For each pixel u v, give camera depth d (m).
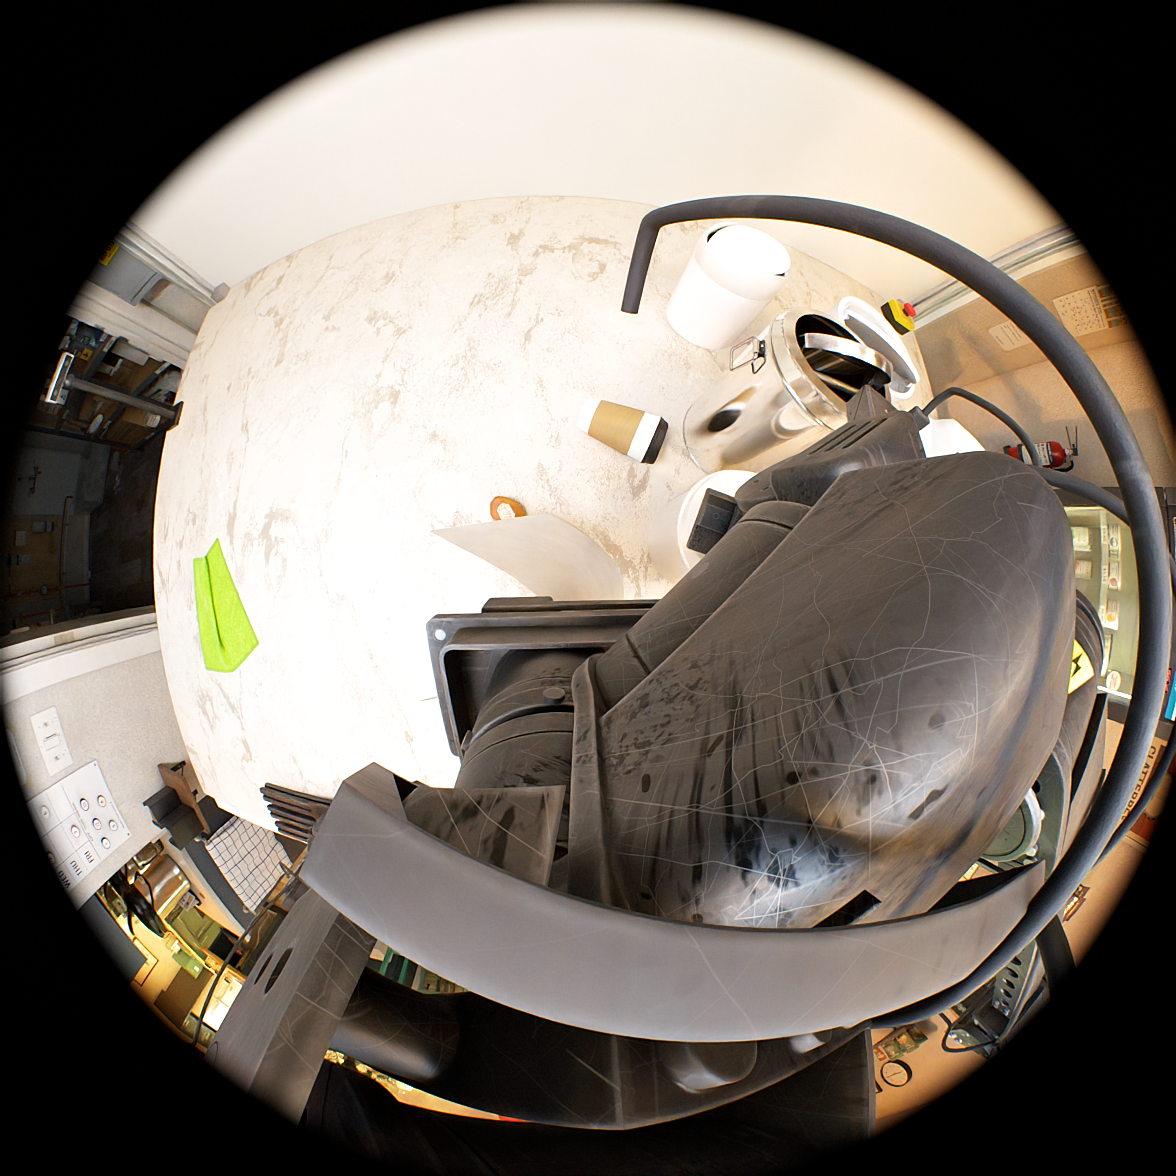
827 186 0.203
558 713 0.078
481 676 0.134
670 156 0.238
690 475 0.444
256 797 0.410
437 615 0.130
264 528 0.373
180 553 0.340
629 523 0.442
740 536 0.052
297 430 0.363
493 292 0.376
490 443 0.409
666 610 0.054
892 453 0.067
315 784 0.426
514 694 0.090
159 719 0.435
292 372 0.344
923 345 0.704
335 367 0.358
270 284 0.288
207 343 0.276
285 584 0.389
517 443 0.413
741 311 0.320
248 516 0.365
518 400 0.406
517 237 0.362
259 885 0.597
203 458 0.328
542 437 0.416
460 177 0.263
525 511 0.425
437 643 0.128
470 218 0.341
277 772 0.414
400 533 0.407
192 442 0.315
